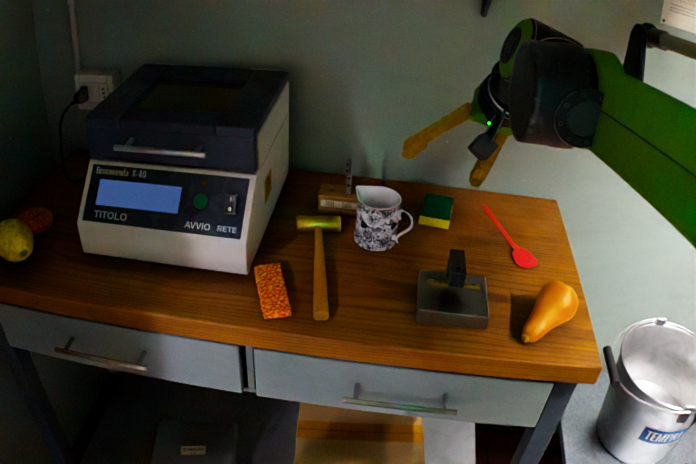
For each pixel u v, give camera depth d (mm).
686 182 345
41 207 1103
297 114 1238
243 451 1443
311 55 1160
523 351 883
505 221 1169
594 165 1206
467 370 890
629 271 1343
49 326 979
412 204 1202
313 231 1098
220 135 930
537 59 497
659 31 476
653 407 1026
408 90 1176
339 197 1136
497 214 1188
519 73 547
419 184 1267
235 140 931
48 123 1324
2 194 1172
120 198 971
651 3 988
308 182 1252
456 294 946
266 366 949
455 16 1077
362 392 954
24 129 1224
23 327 995
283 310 916
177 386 1599
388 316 937
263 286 959
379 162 1276
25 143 1237
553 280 1025
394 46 1128
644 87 407
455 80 1150
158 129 937
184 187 967
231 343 924
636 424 1099
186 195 964
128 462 1383
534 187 1257
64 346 1004
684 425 1051
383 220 1035
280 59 1173
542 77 493
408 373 915
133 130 944
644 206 1240
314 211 1165
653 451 1117
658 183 385
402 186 1256
